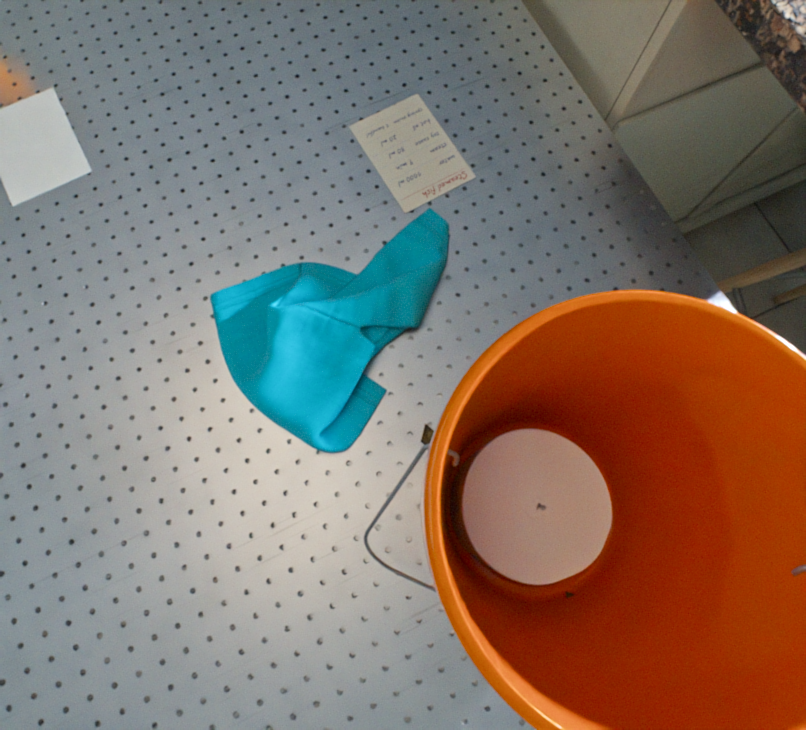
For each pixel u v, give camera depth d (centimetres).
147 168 65.1
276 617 51.6
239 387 55.4
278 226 62.9
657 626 39.0
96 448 56.0
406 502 54.4
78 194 64.1
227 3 71.8
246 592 53.1
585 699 30.4
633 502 50.7
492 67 68.8
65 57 69.5
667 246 61.9
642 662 35.6
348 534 53.6
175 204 63.7
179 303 60.4
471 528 43.9
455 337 59.1
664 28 56.8
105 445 56.1
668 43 58.4
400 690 49.9
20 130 66.5
